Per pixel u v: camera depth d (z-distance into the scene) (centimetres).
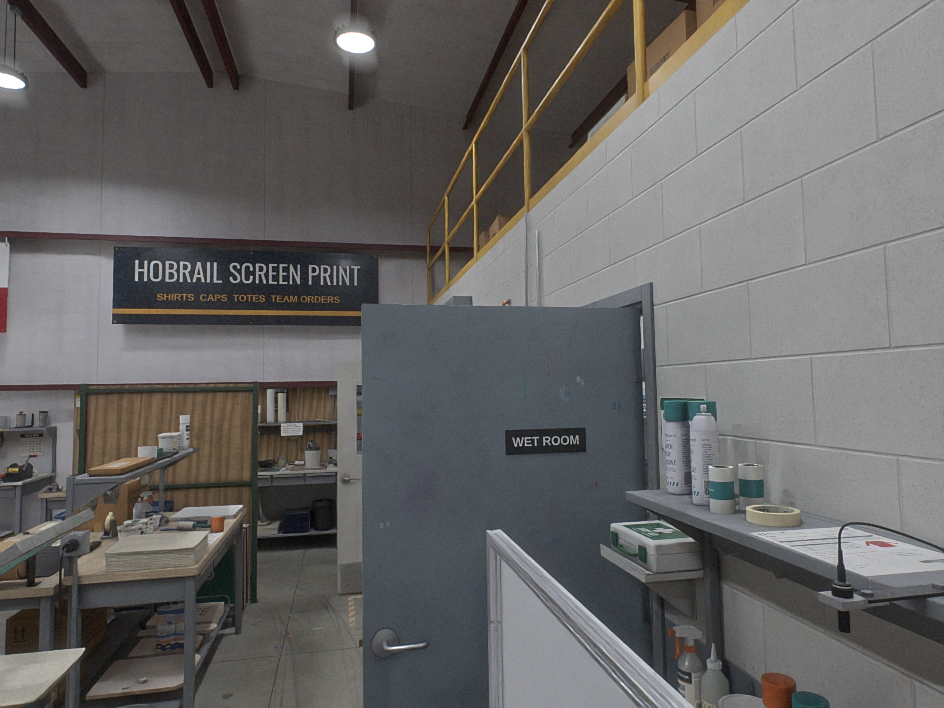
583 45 272.2
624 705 57.1
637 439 208.9
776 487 147.0
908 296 112.7
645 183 210.2
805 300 137.7
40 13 611.5
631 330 211.2
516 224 365.3
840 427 128.1
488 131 826.1
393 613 186.2
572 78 709.0
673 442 160.6
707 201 174.6
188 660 301.7
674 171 191.8
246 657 406.4
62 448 691.0
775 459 147.3
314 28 651.0
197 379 726.4
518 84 731.8
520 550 92.2
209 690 362.1
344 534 530.3
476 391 197.0
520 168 832.3
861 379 122.9
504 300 392.4
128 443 501.4
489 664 103.6
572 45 644.7
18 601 288.0
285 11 625.5
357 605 501.5
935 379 107.6
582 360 206.2
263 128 762.8
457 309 197.4
